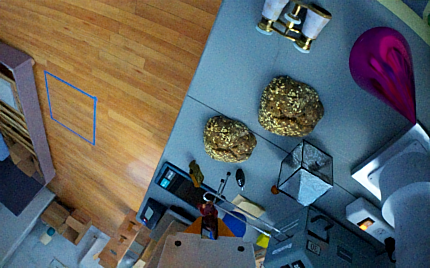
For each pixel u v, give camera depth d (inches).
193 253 7.48
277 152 18.00
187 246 7.85
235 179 22.57
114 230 156.66
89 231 175.31
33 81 82.80
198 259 7.18
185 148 23.43
